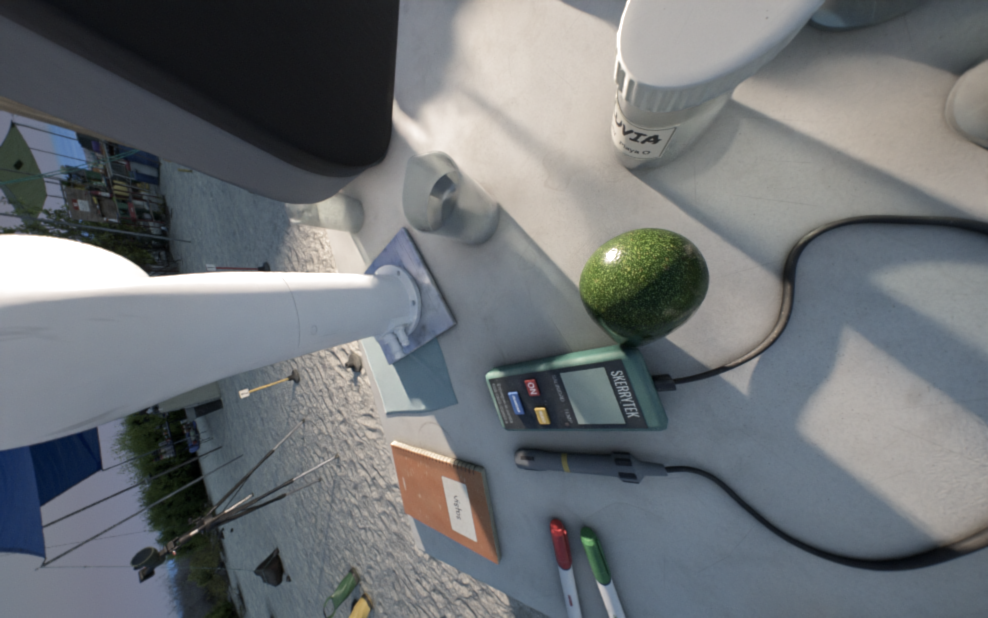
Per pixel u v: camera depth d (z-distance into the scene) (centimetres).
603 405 19.5
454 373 32.1
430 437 36.7
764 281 15.6
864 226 13.3
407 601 189.3
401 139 31.5
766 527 16.9
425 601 174.4
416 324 32.8
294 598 403.4
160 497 991.4
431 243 31.1
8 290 10.0
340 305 23.2
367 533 212.3
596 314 14.7
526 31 21.4
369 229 38.0
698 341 17.8
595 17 18.6
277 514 387.6
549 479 26.4
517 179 23.7
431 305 31.3
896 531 14.1
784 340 15.5
